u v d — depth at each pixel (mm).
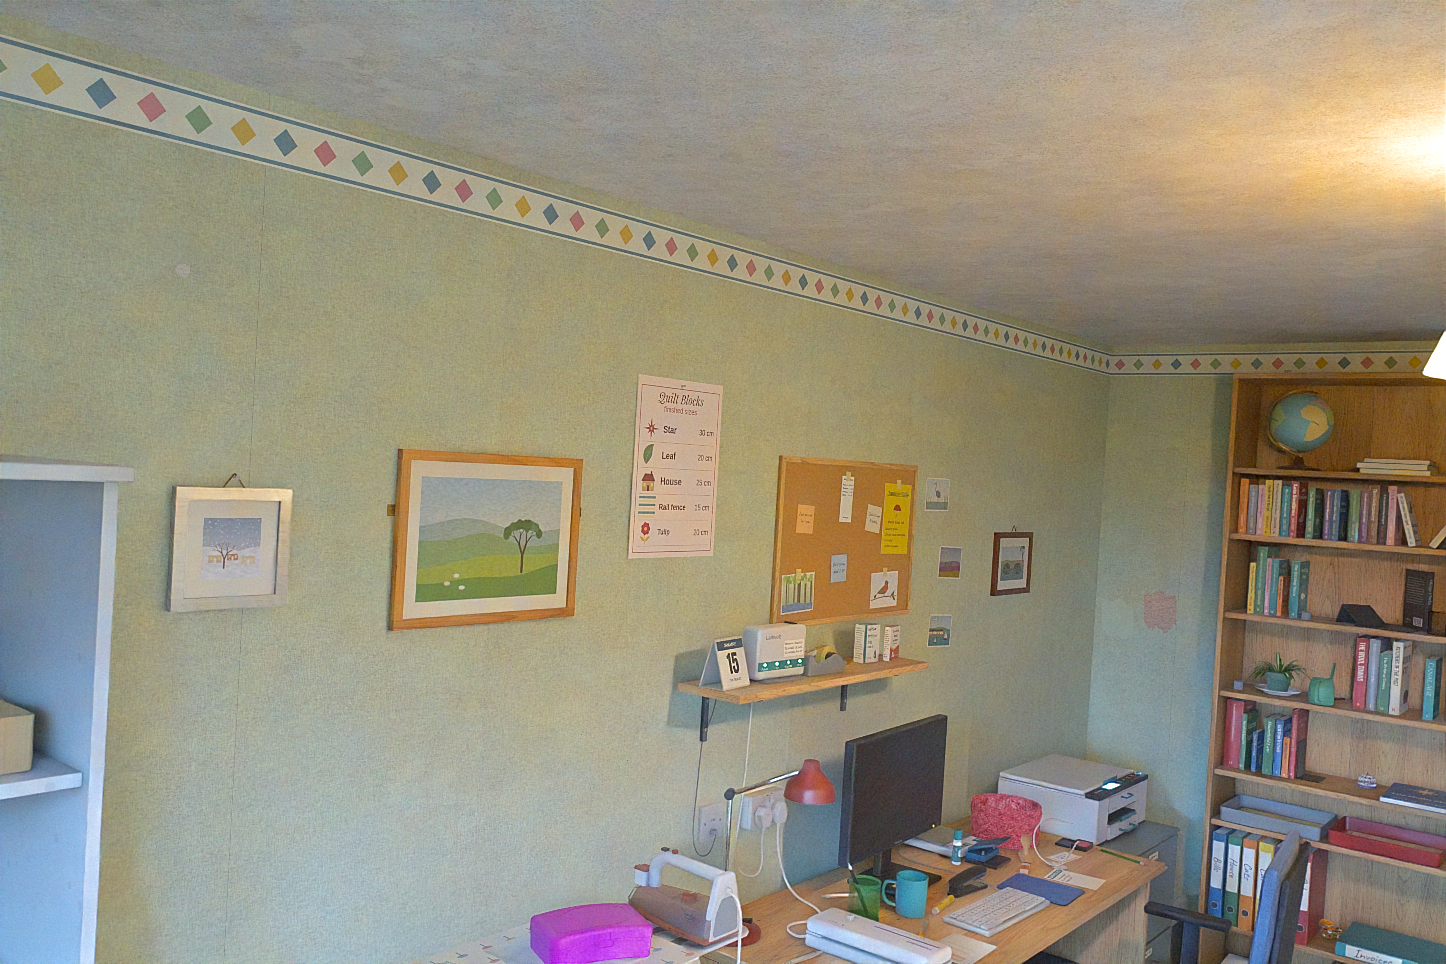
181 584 1913
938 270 3323
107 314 1818
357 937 2226
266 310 2016
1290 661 4370
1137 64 1623
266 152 2000
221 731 1997
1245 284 3258
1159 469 4720
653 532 2785
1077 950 3746
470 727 2405
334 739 2164
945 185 2356
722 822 3035
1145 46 1556
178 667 1934
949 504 3879
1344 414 4277
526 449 2477
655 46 1664
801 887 3202
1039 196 2400
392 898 2282
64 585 1525
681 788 2922
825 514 3319
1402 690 4002
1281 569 4249
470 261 2340
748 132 2065
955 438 3886
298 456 2077
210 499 1942
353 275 2141
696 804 2969
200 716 1967
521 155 2317
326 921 2173
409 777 2296
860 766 3092
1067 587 4643
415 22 1626
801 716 3299
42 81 1729
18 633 1612
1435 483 4091
